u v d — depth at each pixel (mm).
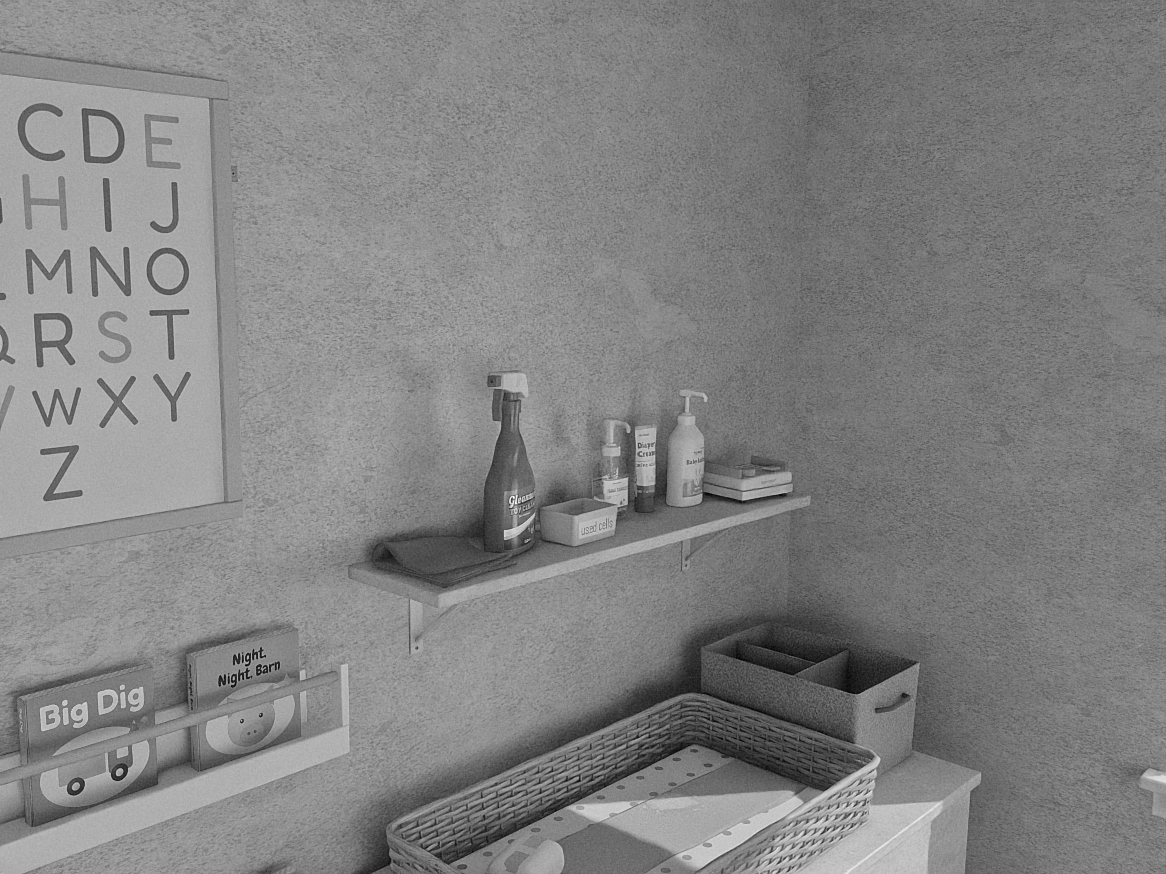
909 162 2181
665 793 1846
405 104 1589
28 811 1275
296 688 1441
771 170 2251
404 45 1576
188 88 1337
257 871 1557
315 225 1506
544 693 1942
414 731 1737
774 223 2280
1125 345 1947
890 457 2275
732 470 2042
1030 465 2082
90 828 1256
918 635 2274
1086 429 2007
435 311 1671
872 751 1835
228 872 1524
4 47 1203
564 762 1845
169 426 1379
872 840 1772
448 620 1761
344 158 1526
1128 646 1997
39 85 1225
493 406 1625
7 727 1288
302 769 1456
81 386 1296
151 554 1391
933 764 2042
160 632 1411
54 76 1226
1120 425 1967
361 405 1594
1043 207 2017
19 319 1238
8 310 1229
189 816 1471
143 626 1394
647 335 2031
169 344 1367
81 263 1280
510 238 1763
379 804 1703
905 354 2229
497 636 1843
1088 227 1969
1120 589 1996
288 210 1474
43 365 1262
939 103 2128
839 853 1733
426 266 1649
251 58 1411
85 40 1263
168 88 1320
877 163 2227
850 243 2285
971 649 2199
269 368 1480
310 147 1486
